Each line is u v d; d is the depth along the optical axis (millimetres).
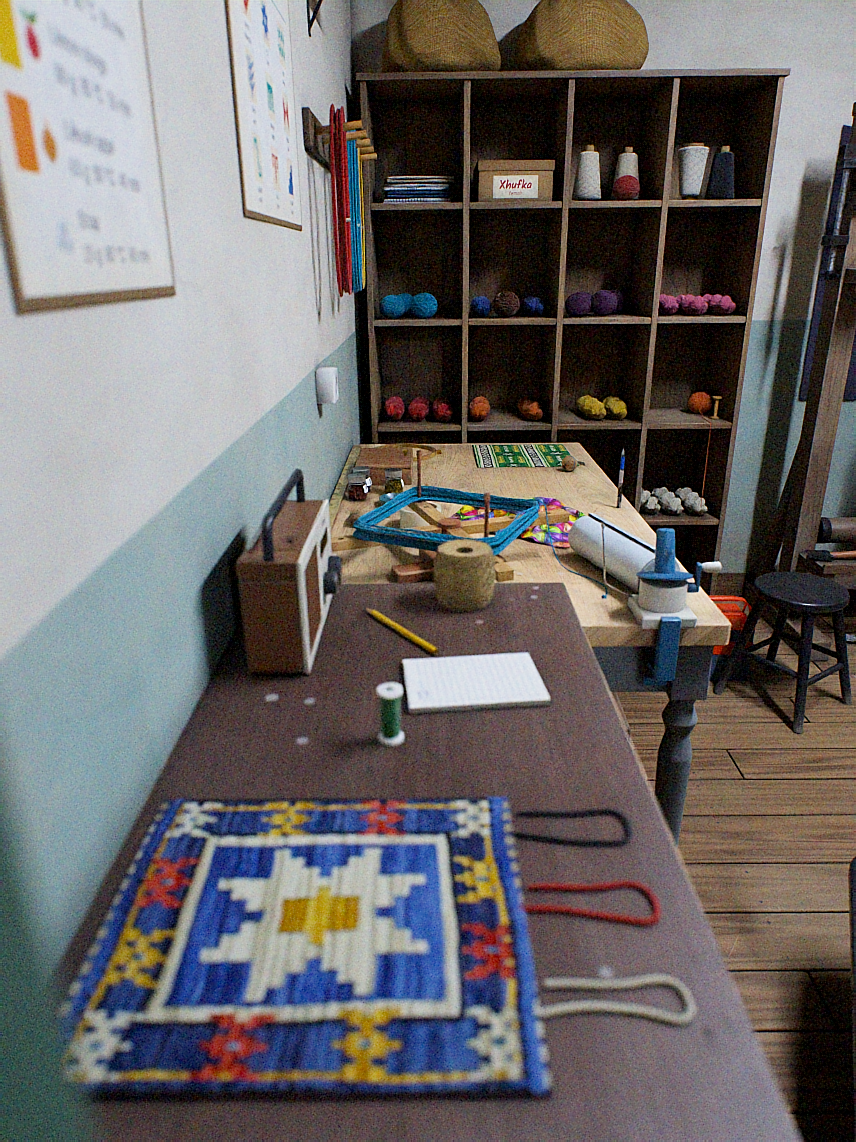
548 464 2289
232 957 523
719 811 2060
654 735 2393
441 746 756
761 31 2625
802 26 2619
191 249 833
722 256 2841
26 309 485
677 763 1402
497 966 514
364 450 2254
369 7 2604
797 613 2994
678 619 1248
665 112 2461
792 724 2442
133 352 665
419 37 2374
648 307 2669
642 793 686
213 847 622
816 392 2722
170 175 766
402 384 3045
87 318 576
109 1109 433
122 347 641
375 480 2097
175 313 777
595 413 2791
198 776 715
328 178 1982
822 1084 1375
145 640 688
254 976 509
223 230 965
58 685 527
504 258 2878
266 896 573
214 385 919
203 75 884
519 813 657
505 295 2656
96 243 586
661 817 656
